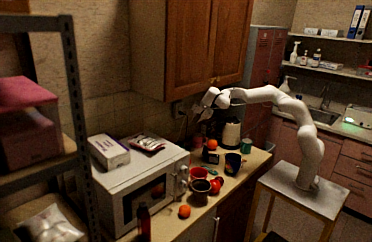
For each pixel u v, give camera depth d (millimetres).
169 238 1062
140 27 1199
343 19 2538
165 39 1106
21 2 575
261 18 2285
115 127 1390
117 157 1057
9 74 935
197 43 1262
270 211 1850
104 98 1277
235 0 1396
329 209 1267
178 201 1281
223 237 1627
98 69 1211
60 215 1003
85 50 1131
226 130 1791
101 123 1311
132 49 1288
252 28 1681
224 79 1566
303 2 2748
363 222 2392
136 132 1526
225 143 1816
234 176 1514
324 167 2488
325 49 2724
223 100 1388
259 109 2115
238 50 1587
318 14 2680
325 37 2384
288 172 1562
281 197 1380
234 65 1607
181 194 1333
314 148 1235
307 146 1248
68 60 660
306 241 2145
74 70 681
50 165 721
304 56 2581
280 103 1304
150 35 1164
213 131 2034
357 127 2383
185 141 1841
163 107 1641
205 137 1808
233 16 1427
